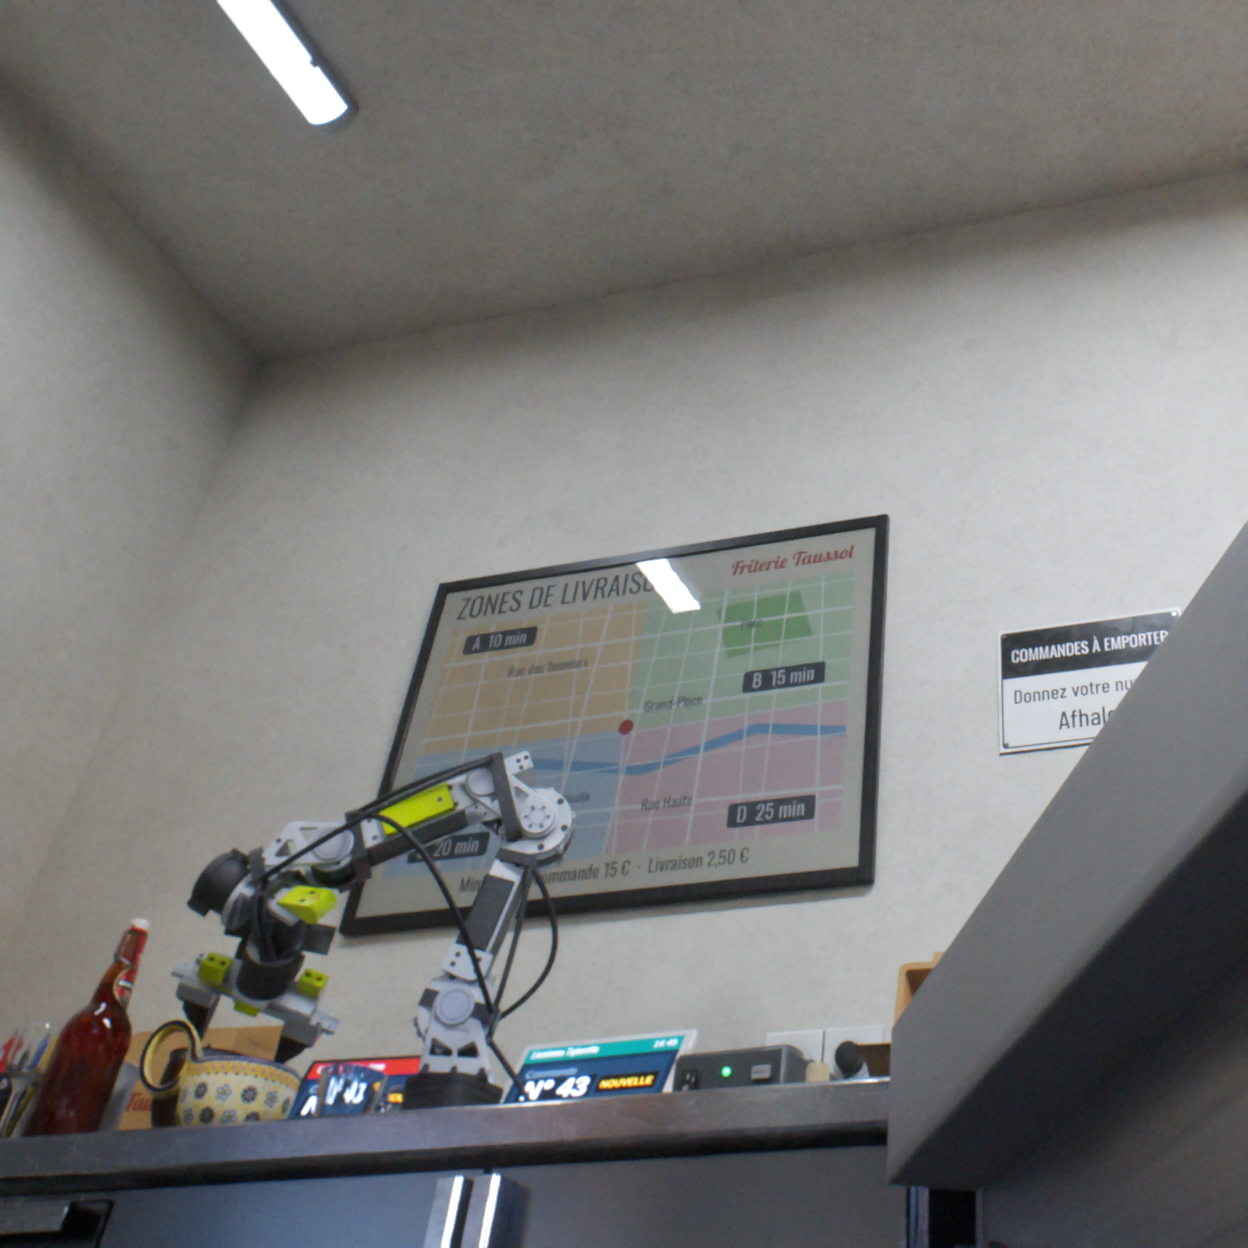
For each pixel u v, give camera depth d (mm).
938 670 2283
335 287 3136
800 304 2948
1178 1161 676
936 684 2267
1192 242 2757
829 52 2659
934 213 2952
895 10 2589
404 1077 1927
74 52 2682
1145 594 2271
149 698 2716
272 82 2727
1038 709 2184
